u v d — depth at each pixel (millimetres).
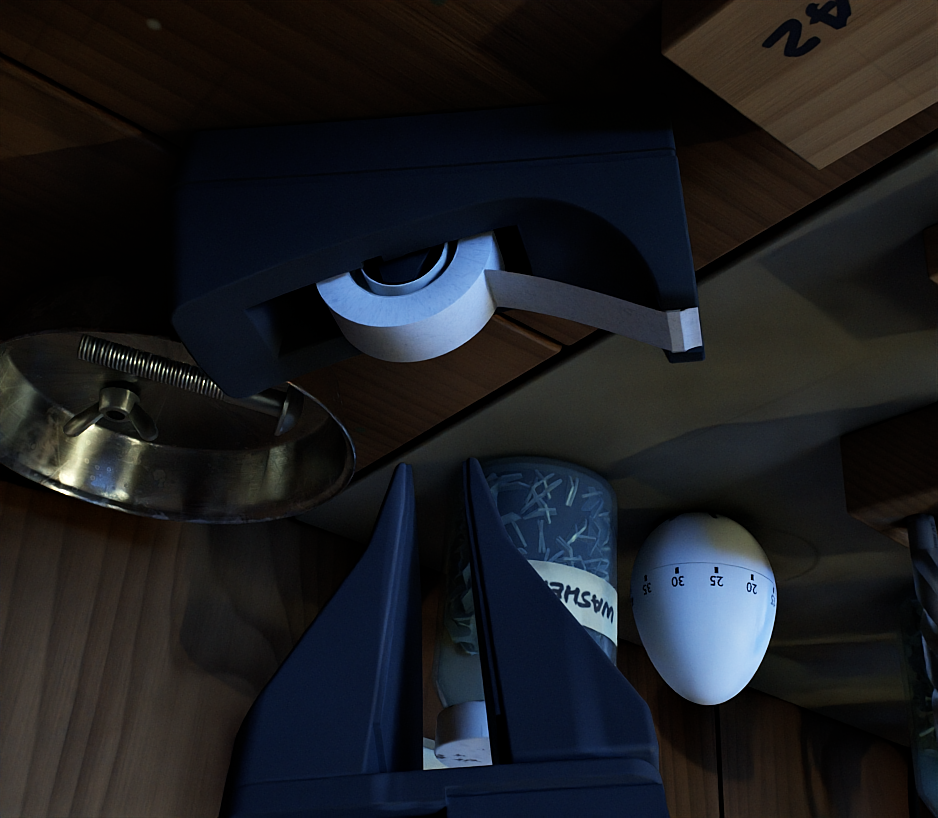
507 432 525
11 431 492
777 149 363
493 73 345
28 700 518
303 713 179
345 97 358
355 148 355
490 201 336
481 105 356
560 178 334
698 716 759
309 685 183
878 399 478
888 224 389
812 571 624
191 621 575
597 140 338
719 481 548
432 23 332
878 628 681
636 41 332
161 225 419
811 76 313
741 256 409
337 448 490
